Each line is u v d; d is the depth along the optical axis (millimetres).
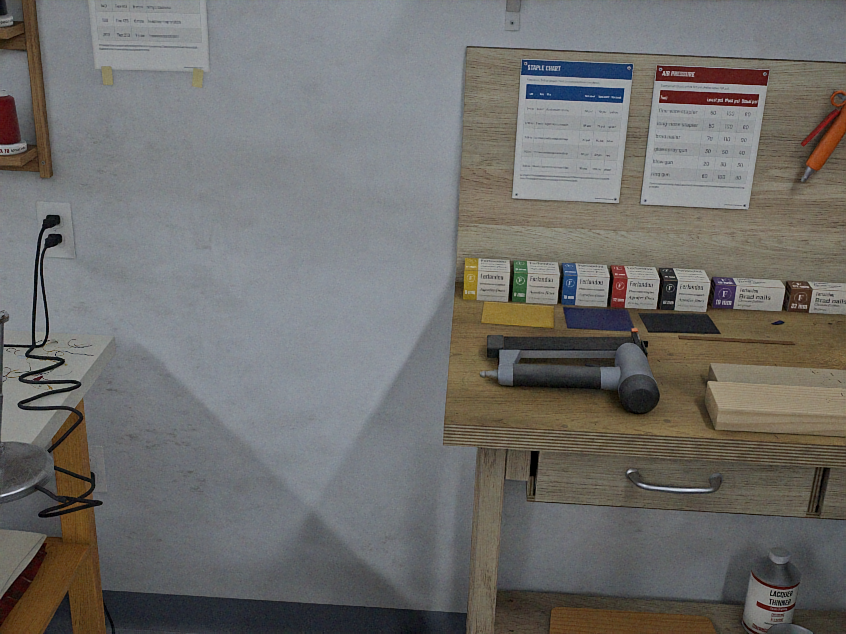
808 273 2114
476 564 1795
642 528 2379
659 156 2038
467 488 2365
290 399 2306
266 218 2154
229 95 2063
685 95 1992
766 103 1993
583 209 2090
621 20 1970
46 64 2061
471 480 2357
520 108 2019
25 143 2073
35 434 1841
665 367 1832
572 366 1732
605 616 2299
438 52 2010
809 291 2059
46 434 1878
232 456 2368
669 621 2291
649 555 2404
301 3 1991
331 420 2320
